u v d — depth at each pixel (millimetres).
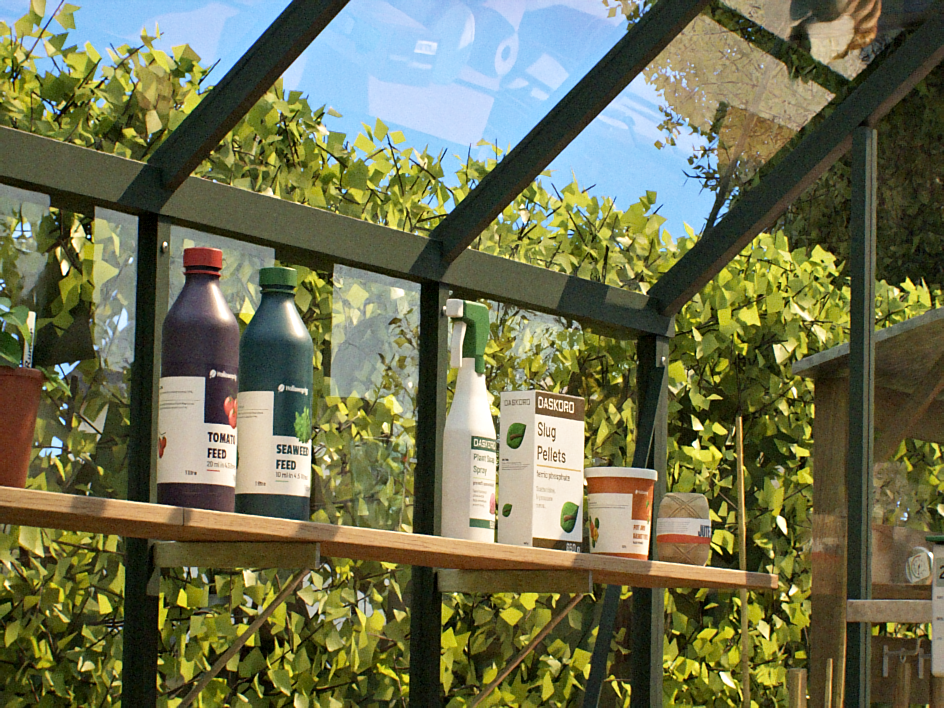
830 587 4793
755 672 6014
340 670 4902
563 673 5681
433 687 3829
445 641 5074
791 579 6898
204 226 3465
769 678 6047
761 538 6251
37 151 3209
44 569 4254
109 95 4346
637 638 4317
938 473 6753
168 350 3163
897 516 6971
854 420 4135
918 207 21587
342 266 3754
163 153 3388
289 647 4709
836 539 4793
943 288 21966
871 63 21483
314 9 3273
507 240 5422
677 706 5794
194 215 3435
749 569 6541
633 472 3884
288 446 3275
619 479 3885
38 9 4296
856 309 4147
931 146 22058
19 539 4166
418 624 3842
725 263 4312
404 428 4982
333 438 4797
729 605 6540
